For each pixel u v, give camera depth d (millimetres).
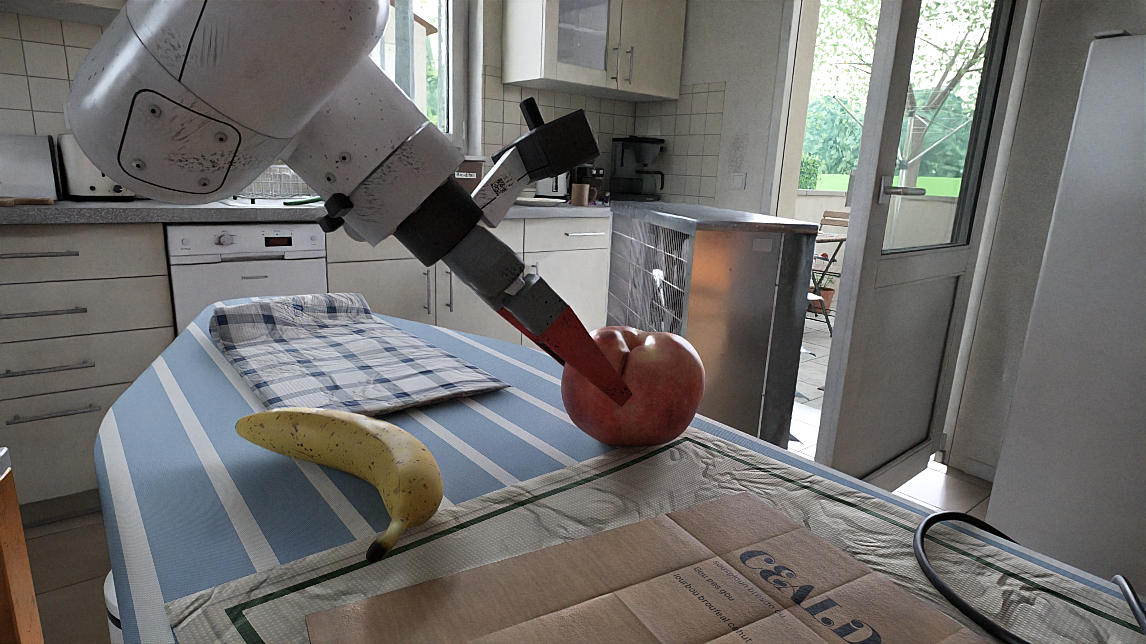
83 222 1660
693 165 3301
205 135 251
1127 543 1573
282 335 624
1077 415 1621
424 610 257
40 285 1663
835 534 334
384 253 2239
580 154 335
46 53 1984
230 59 236
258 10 229
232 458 387
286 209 1967
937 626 261
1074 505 1649
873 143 1651
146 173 254
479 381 524
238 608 259
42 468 1749
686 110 3294
